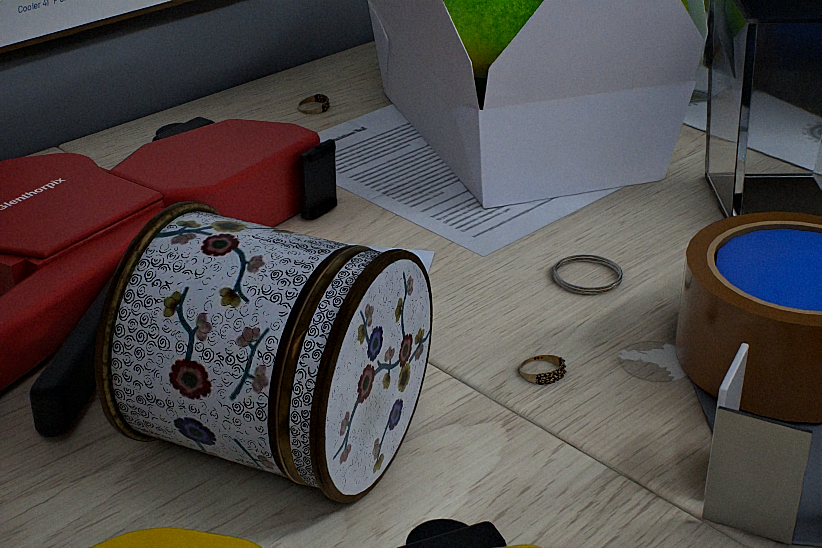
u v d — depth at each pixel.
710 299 0.560
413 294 0.520
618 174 0.752
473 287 0.662
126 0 0.788
